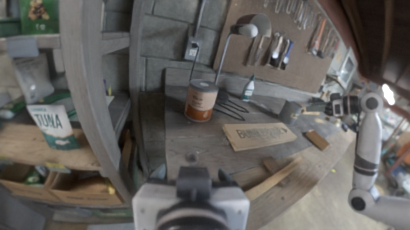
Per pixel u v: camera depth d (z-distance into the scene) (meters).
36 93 0.260
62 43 0.095
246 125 0.457
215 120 0.467
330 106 0.306
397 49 0.727
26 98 0.222
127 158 0.552
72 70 0.119
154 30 0.491
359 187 0.203
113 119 0.383
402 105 2.029
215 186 0.123
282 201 0.228
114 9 0.370
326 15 0.761
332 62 1.171
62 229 0.309
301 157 0.363
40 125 0.155
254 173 0.291
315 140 0.498
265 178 0.282
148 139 0.823
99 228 0.364
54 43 0.089
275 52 0.712
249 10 0.561
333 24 0.854
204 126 0.416
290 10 0.625
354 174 0.233
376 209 0.135
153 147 0.871
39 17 0.073
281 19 0.645
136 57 0.459
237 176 0.273
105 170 0.239
